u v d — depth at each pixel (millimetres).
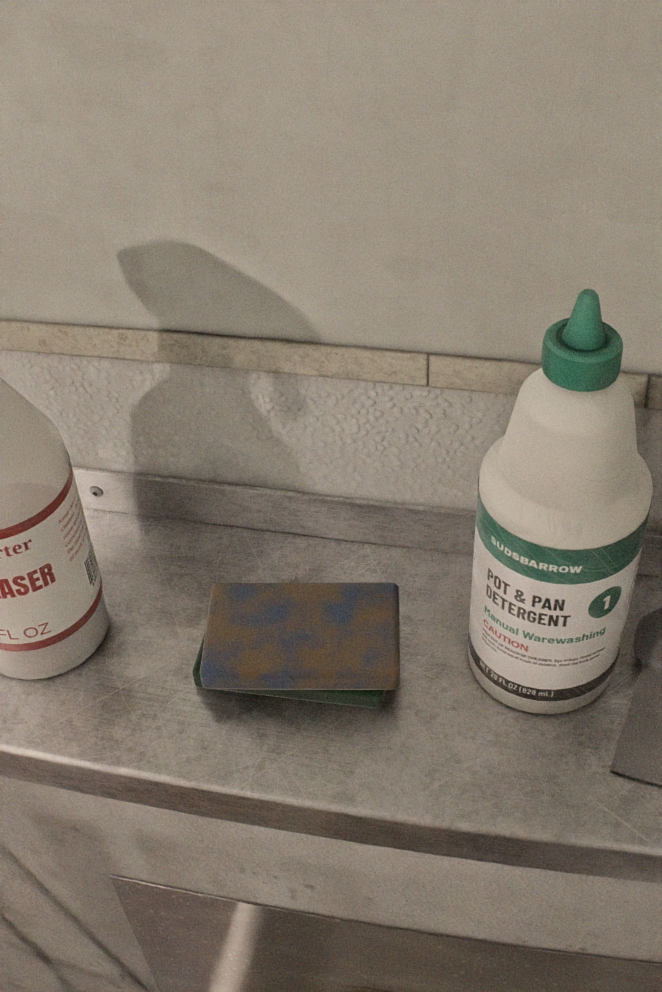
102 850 1117
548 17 472
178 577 702
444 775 587
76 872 1171
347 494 697
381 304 597
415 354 610
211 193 571
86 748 608
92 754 604
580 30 473
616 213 531
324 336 619
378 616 630
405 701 624
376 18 489
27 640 616
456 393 627
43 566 588
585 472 504
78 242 608
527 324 586
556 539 518
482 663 612
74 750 607
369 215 561
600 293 564
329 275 591
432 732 608
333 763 596
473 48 490
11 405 552
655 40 468
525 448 513
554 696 597
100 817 1065
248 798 585
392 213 558
